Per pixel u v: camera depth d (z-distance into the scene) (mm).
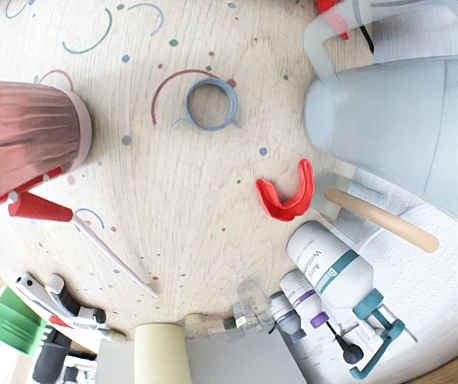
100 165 91
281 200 153
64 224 97
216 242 152
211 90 94
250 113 108
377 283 143
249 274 196
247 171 128
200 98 94
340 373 131
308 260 149
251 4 67
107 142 87
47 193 82
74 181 88
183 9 61
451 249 52
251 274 198
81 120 62
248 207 144
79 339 194
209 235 145
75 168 74
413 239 77
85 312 136
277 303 237
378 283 141
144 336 175
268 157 128
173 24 65
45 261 101
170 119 95
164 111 92
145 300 166
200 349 246
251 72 94
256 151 123
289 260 213
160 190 114
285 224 172
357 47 99
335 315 200
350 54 102
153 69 77
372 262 160
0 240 68
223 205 135
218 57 84
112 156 92
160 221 124
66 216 65
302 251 160
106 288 140
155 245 133
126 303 161
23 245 84
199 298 192
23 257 87
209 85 92
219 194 130
